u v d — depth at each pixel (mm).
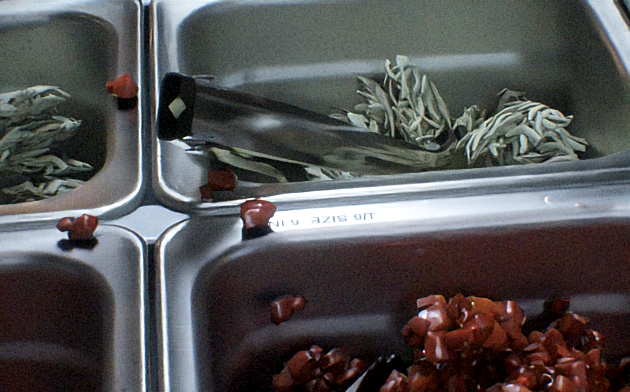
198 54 614
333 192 498
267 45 630
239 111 484
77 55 620
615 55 572
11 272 478
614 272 498
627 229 490
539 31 632
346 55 635
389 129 650
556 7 622
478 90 645
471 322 451
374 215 488
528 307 501
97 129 625
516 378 450
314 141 514
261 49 631
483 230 487
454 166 578
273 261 484
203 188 496
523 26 634
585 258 495
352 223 485
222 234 482
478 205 491
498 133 574
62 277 476
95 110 622
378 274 491
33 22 616
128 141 530
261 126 493
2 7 619
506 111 588
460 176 505
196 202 495
